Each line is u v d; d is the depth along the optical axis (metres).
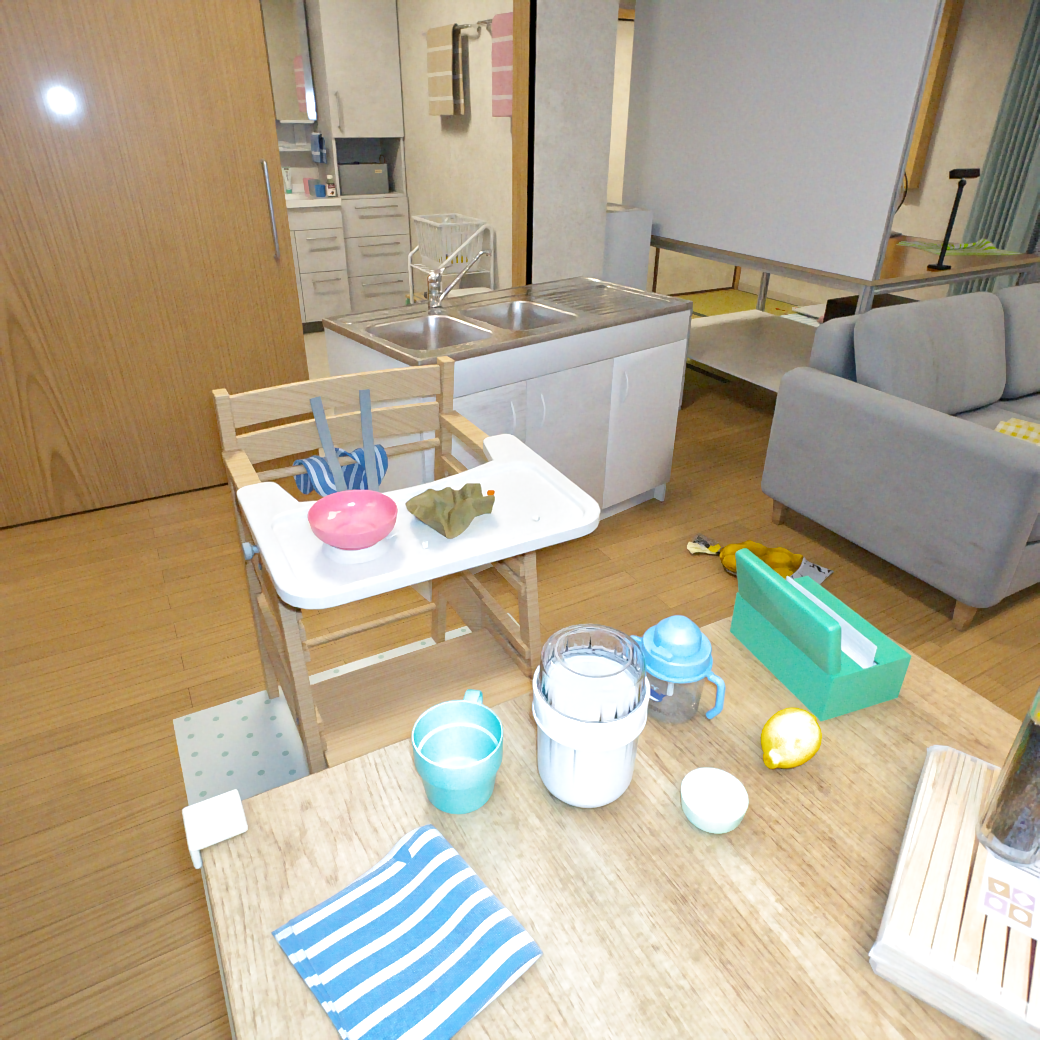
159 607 2.131
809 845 0.654
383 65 4.317
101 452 2.554
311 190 4.549
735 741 0.761
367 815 0.678
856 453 2.162
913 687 0.835
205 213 2.397
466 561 1.031
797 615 0.773
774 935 0.582
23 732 1.701
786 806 0.690
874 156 2.486
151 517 2.598
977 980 0.515
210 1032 1.152
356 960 0.555
